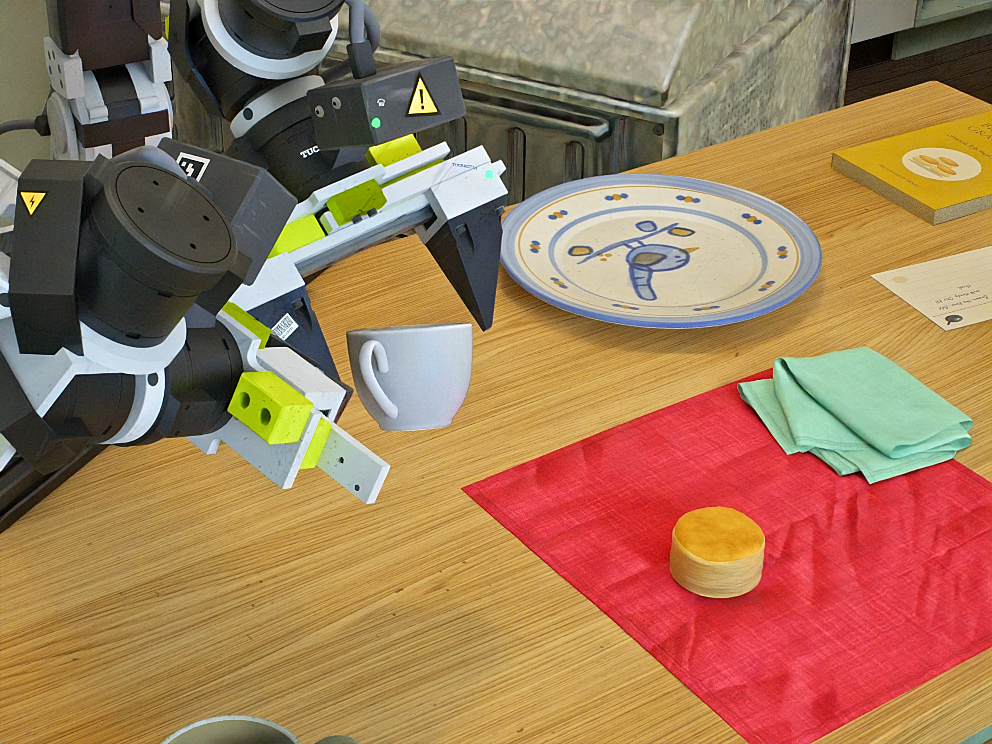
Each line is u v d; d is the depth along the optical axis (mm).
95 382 726
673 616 1072
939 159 1618
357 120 863
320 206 926
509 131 1917
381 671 1028
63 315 677
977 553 1129
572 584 1098
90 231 682
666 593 1091
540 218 1492
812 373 1273
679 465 1211
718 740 981
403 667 1031
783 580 1102
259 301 896
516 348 1347
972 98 1787
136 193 686
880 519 1159
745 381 1308
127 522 1150
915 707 1005
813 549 1130
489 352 1341
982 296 1425
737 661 1036
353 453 791
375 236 951
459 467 1209
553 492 1183
